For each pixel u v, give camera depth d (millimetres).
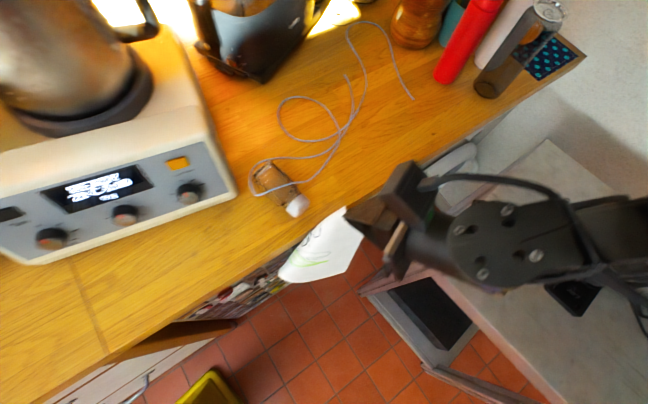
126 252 426
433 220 279
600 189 636
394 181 241
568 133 814
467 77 632
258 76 542
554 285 533
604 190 636
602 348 508
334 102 570
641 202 213
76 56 316
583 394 478
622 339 517
